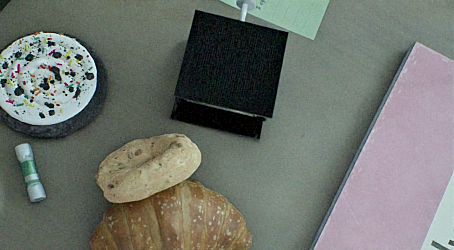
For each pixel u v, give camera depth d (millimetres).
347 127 635
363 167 604
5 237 554
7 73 583
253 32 583
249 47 578
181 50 638
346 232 580
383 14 687
